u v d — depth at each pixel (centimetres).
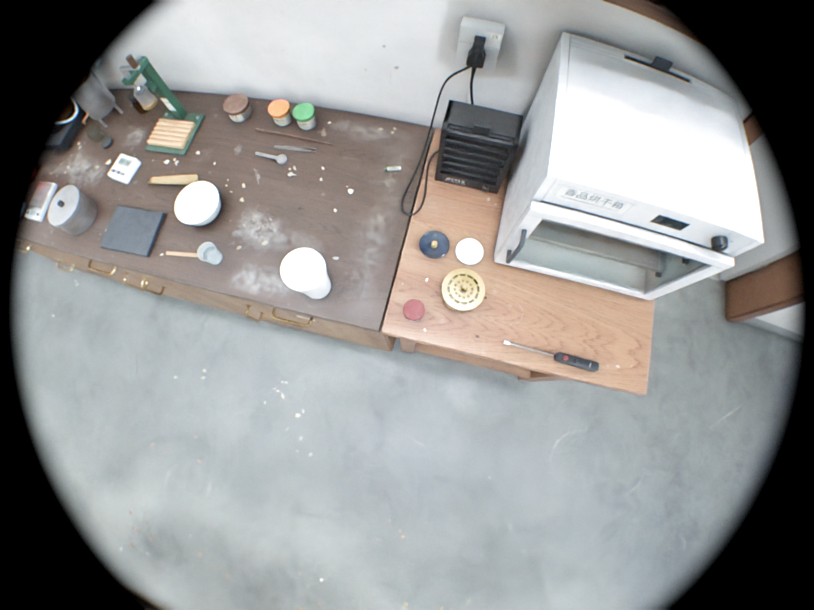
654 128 53.2
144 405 154.5
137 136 95.6
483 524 143.5
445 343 81.2
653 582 135.2
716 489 144.3
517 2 56.9
